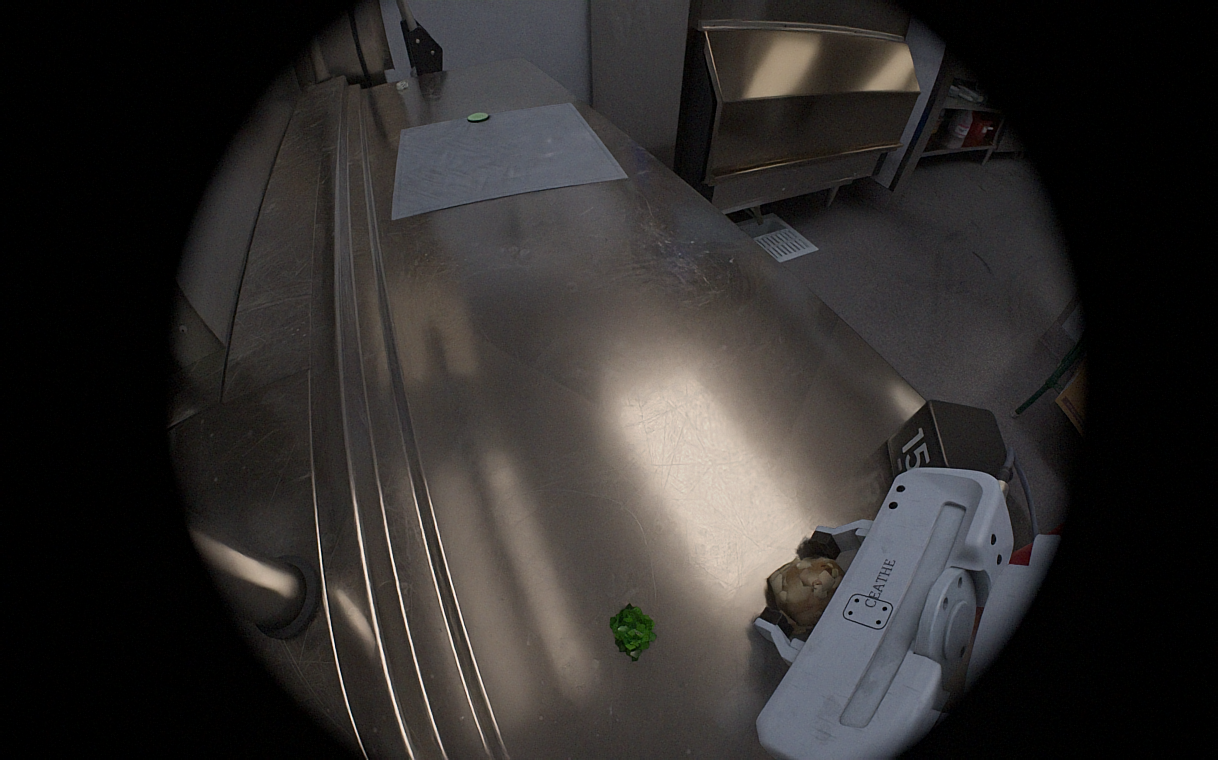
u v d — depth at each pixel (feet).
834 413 1.200
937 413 0.951
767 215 7.018
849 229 6.903
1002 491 0.705
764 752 0.708
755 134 4.441
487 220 1.771
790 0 3.902
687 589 0.904
